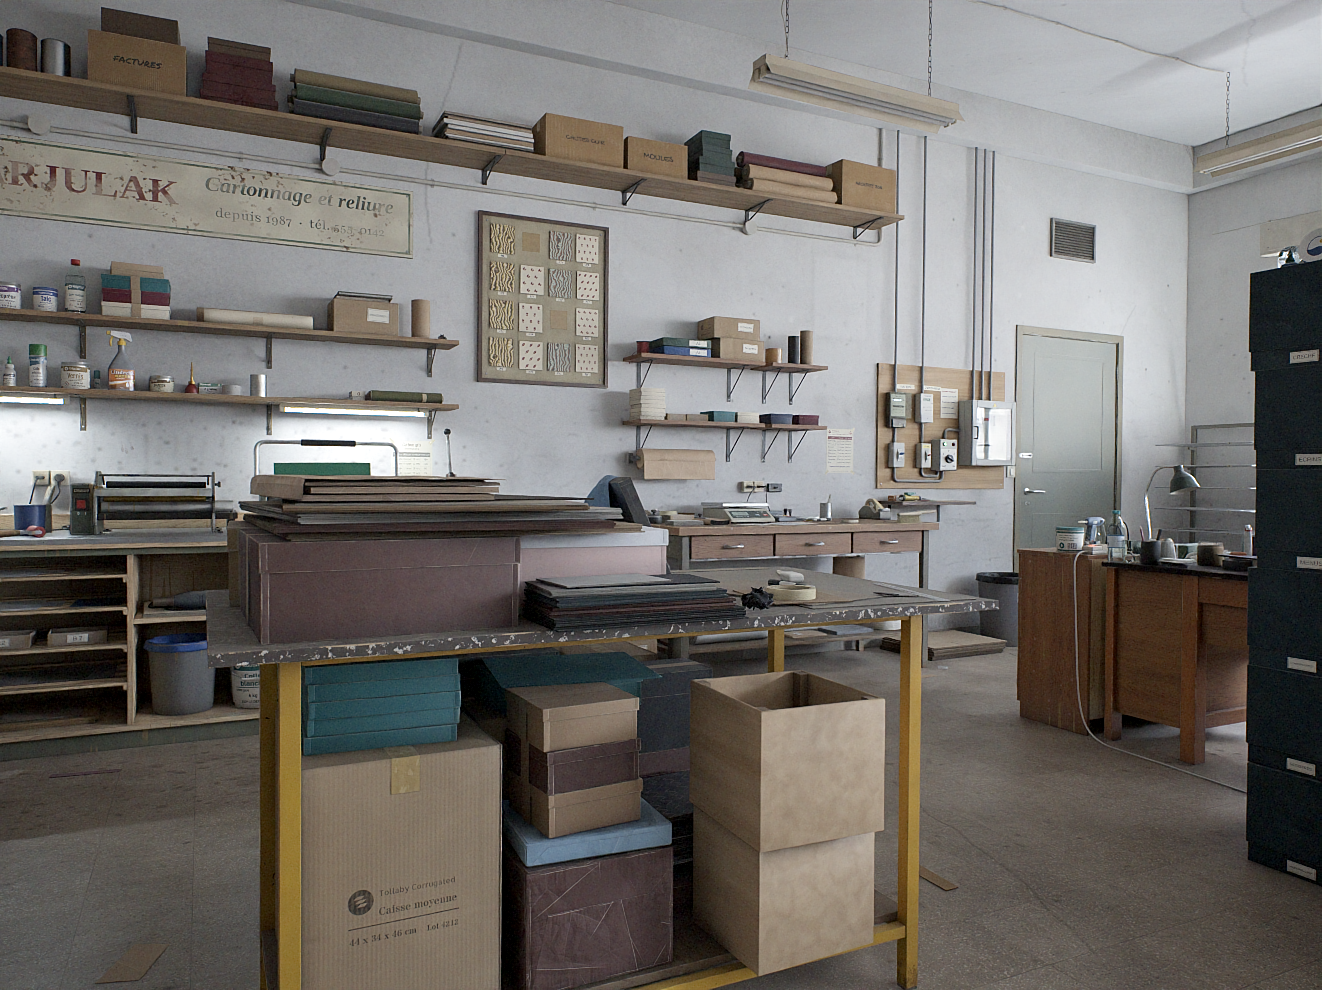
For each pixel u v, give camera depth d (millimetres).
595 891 1737
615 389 5312
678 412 5490
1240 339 7087
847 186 5653
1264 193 6926
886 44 5607
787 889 1796
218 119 4270
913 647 2002
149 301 4116
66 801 3144
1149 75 6009
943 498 6394
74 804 3116
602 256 5249
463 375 4929
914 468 6255
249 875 2574
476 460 4968
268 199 4482
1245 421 7054
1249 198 7025
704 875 1943
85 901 2410
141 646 4253
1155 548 3785
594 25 5088
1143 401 7267
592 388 5250
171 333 4328
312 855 1529
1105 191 7038
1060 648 4158
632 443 5364
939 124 5032
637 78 5337
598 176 5040
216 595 1930
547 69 5101
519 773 1824
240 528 1765
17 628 4076
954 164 6383
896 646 5943
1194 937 2262
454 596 1502
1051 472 6846
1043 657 4242
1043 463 6809
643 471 5398
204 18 4365
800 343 5720
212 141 4389
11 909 2363
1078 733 4073
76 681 3748
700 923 1958
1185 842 2858
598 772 1770
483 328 4959
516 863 1727
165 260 4312
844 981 2053
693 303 5521
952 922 2330
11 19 4039
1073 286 6907
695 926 1964
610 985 1742
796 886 1806
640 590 1571
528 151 4775
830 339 5957
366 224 4682
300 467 1828
